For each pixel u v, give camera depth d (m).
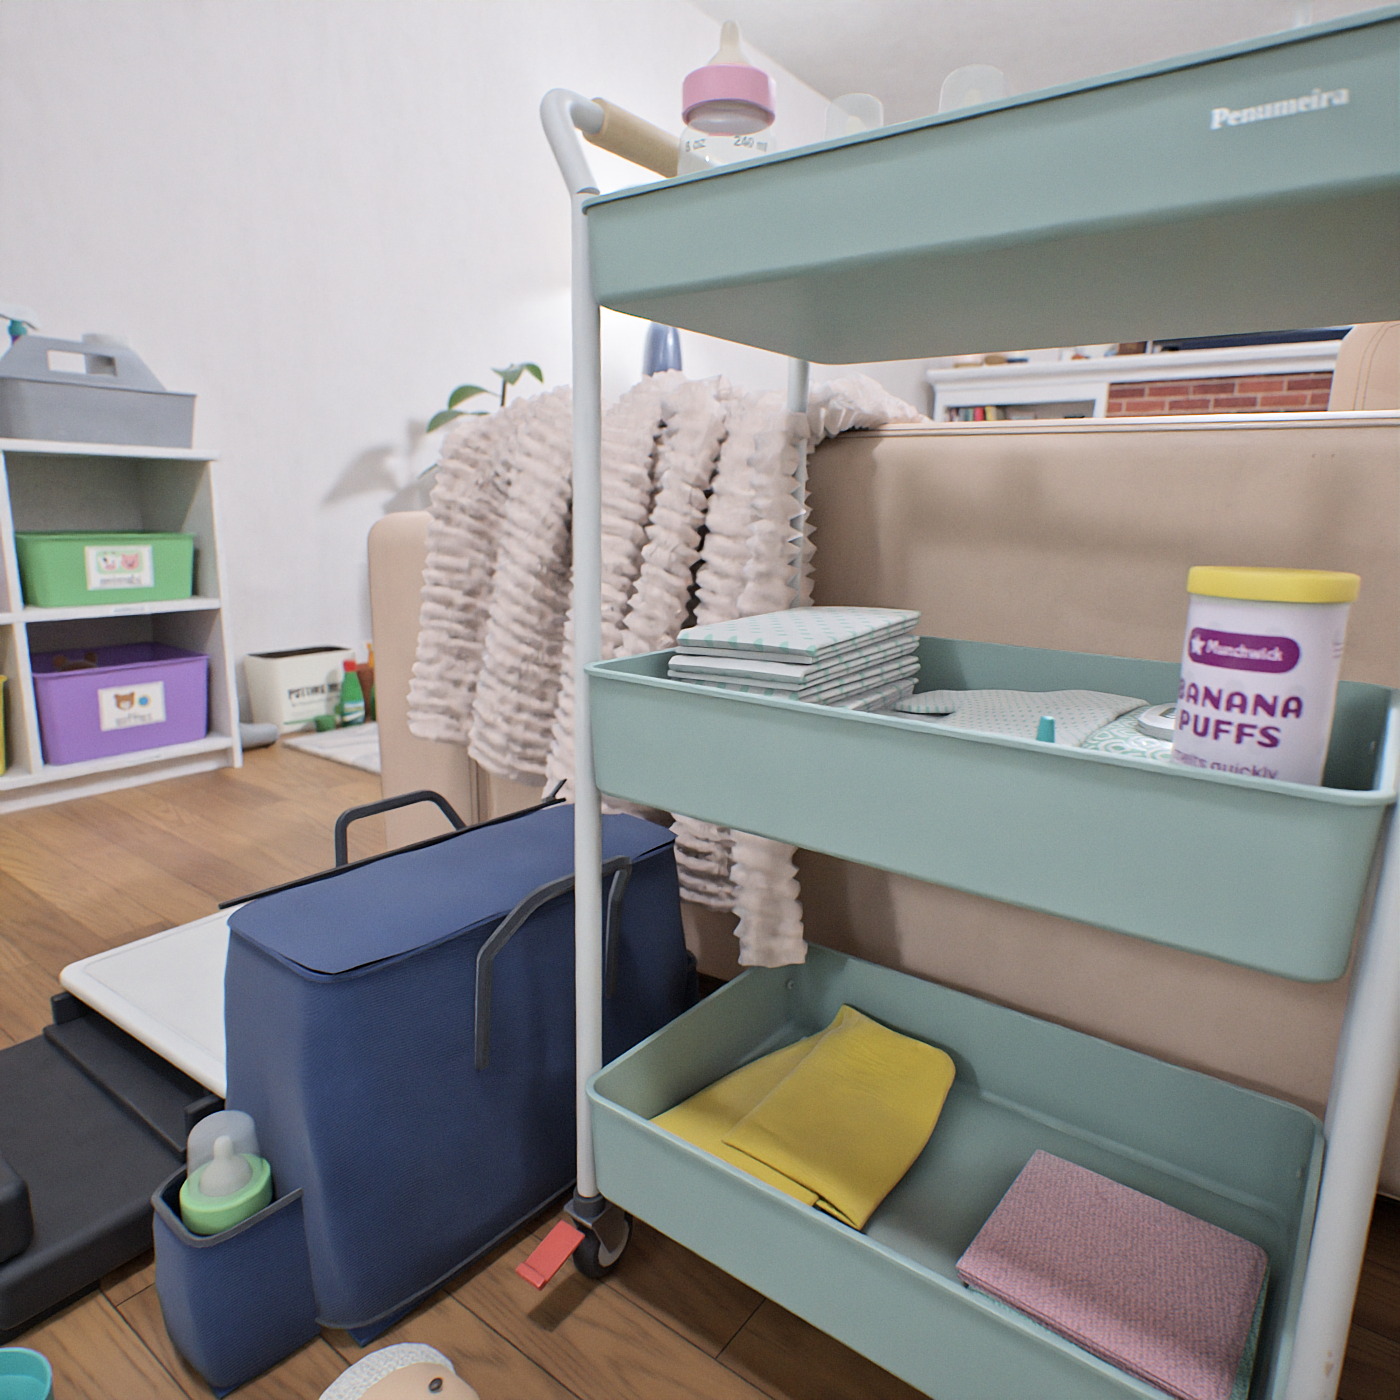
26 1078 0.893
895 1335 0.551
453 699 1.131
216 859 1.594
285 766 2.145
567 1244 0.709
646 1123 0.649
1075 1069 0.774
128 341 2.002
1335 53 0.342
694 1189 0.633
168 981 0.953
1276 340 4.346
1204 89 0.368
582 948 0.682
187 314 2.258
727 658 0.647
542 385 3.186
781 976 0.908
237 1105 0.707
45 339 1.855
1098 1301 0.584
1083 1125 0.774
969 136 0.423
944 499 0.871
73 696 1.863
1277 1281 0.630
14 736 1.837
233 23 2.251
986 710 0.655
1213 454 0.752
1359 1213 0.406
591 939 0.680
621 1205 0.685
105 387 1.845
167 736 2.025
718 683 0.654
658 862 0.863
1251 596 0.398
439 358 2.844
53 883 1.483
